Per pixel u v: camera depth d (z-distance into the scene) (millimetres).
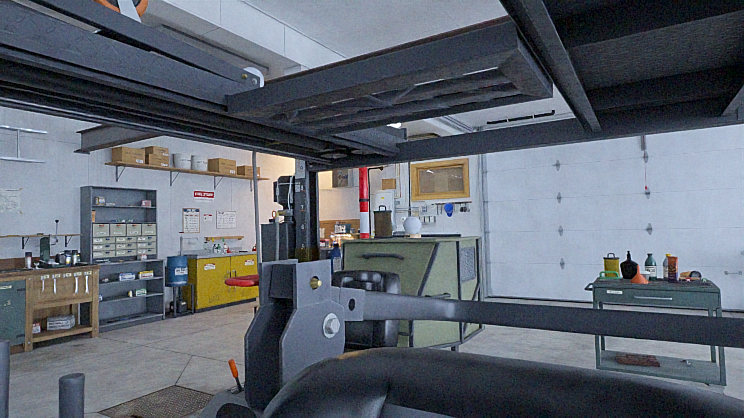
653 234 6422
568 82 1246
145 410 3174
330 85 1195
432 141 2353
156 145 6949
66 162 5857
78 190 5964
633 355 3447
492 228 7644
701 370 3180
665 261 3395
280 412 266
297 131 1668
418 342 2235
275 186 3076
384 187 8724
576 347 4453
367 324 2127
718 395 226
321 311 586
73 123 5951
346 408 267
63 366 4308
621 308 6390
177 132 1803
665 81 1559
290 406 267
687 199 6222
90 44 1104
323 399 269
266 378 576
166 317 6664
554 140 2035
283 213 2858
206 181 7713
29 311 4928
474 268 2620
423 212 8394
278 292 576
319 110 1383
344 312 645
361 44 4244
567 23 1083
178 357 4492
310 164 2752
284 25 3754
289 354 530
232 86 1482
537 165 7280
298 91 1254
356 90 1193
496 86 1194
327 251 9466
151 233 6533
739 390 3245
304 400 268
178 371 4037
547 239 7173
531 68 1063
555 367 263
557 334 4991
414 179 8487
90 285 5475
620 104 1630
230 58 4333
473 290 2575
